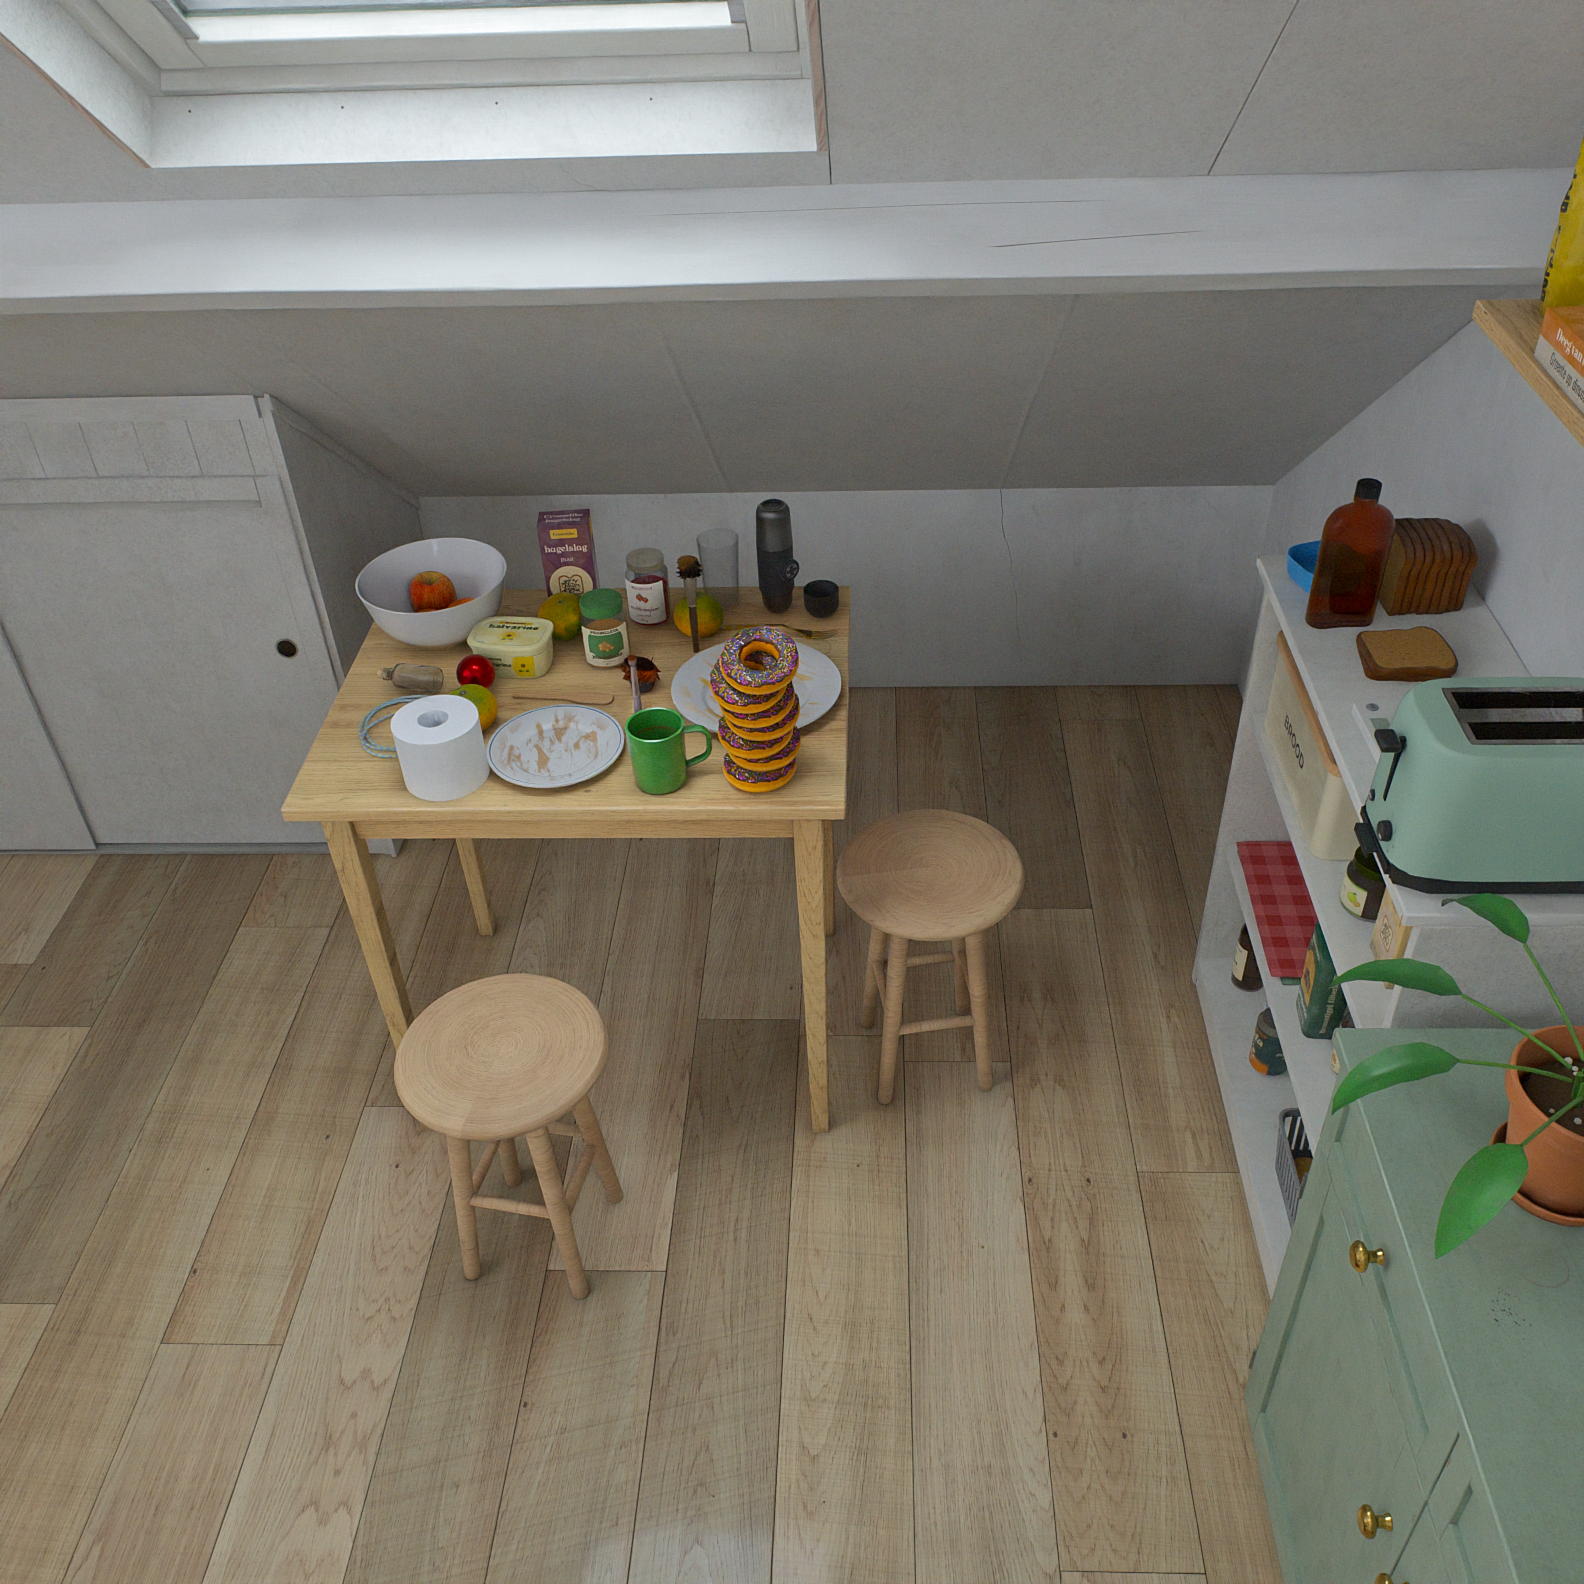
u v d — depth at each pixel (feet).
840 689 7.227
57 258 5.622
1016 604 11.205
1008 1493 6.662
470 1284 7.598
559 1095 6.647
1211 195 5.421
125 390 8.085
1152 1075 8.532
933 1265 7.595
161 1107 8.587
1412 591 6.684
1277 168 5.354
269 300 5.682
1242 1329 7.257
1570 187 4.826
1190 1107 8.341
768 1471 6.778
